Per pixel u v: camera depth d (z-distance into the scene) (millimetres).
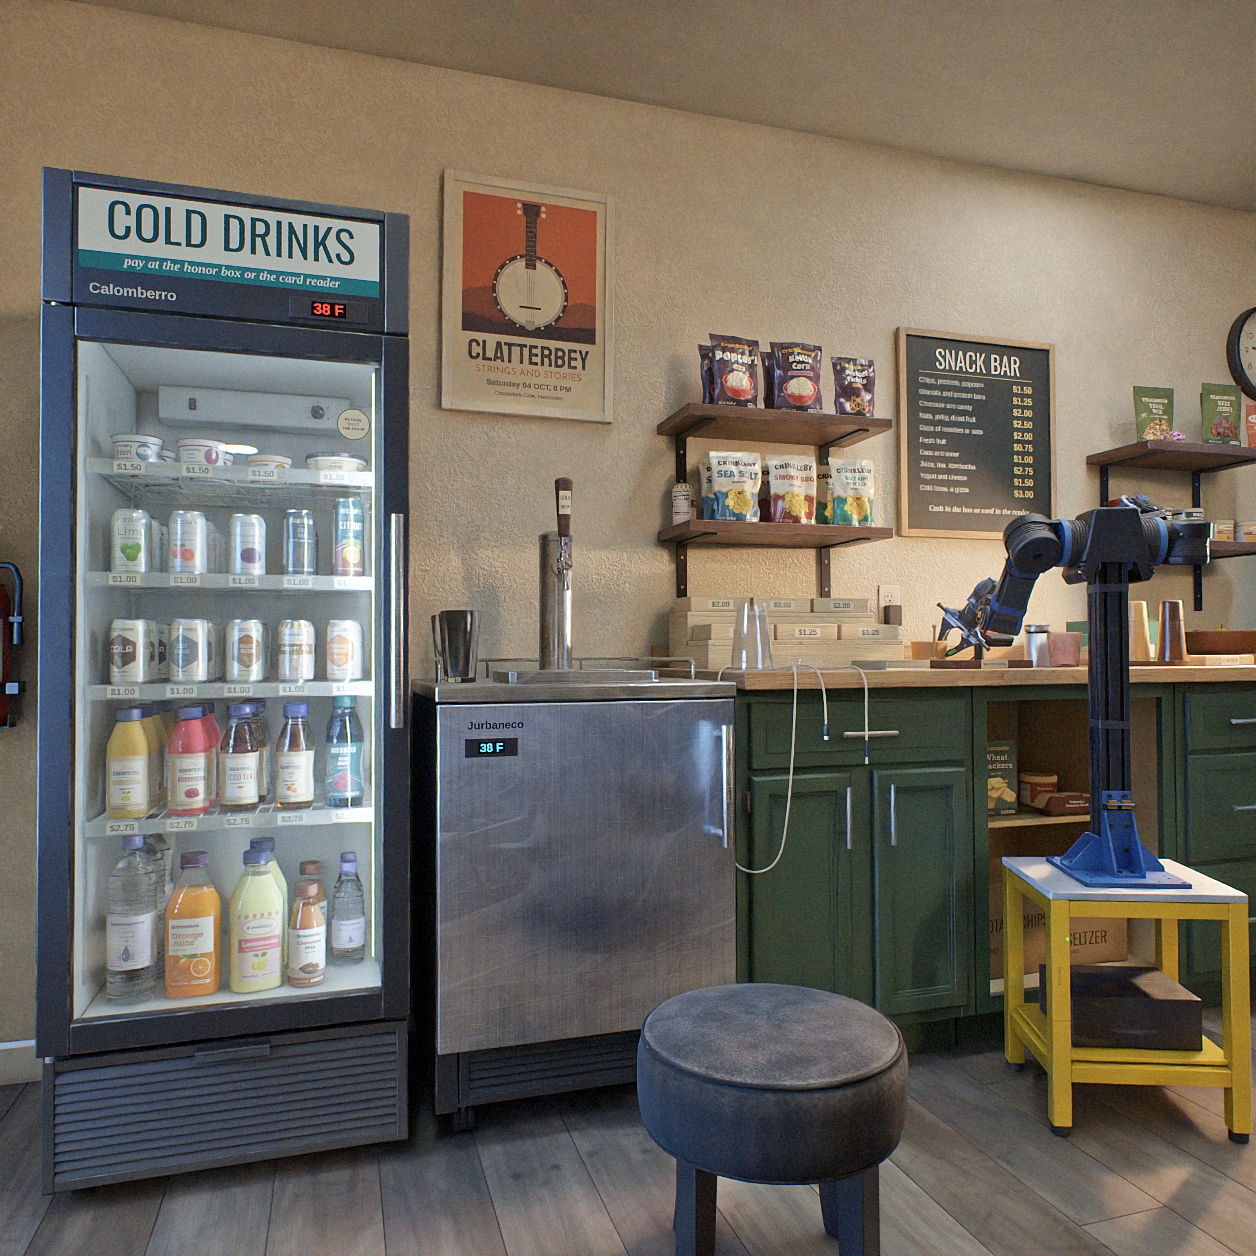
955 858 2146
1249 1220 1556
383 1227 1550
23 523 2112
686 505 2500
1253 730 2423
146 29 2208
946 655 2450
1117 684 1970
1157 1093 2004
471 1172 1712
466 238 2404
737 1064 1266
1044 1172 1702
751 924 2001
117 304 1609
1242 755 2415
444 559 2390
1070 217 3004
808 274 2718
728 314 2640
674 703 1893
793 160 2711
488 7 2190
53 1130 1575
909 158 2828
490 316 2419
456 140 2421
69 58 2159
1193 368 3144
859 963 2091
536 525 2463
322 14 2211
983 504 2863
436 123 2407
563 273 2479
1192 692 2391
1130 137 2759
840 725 2065
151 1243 1510
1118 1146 1791
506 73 2440
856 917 2091
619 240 2548
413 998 2291
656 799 1878
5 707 2016
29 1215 1587
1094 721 1996
